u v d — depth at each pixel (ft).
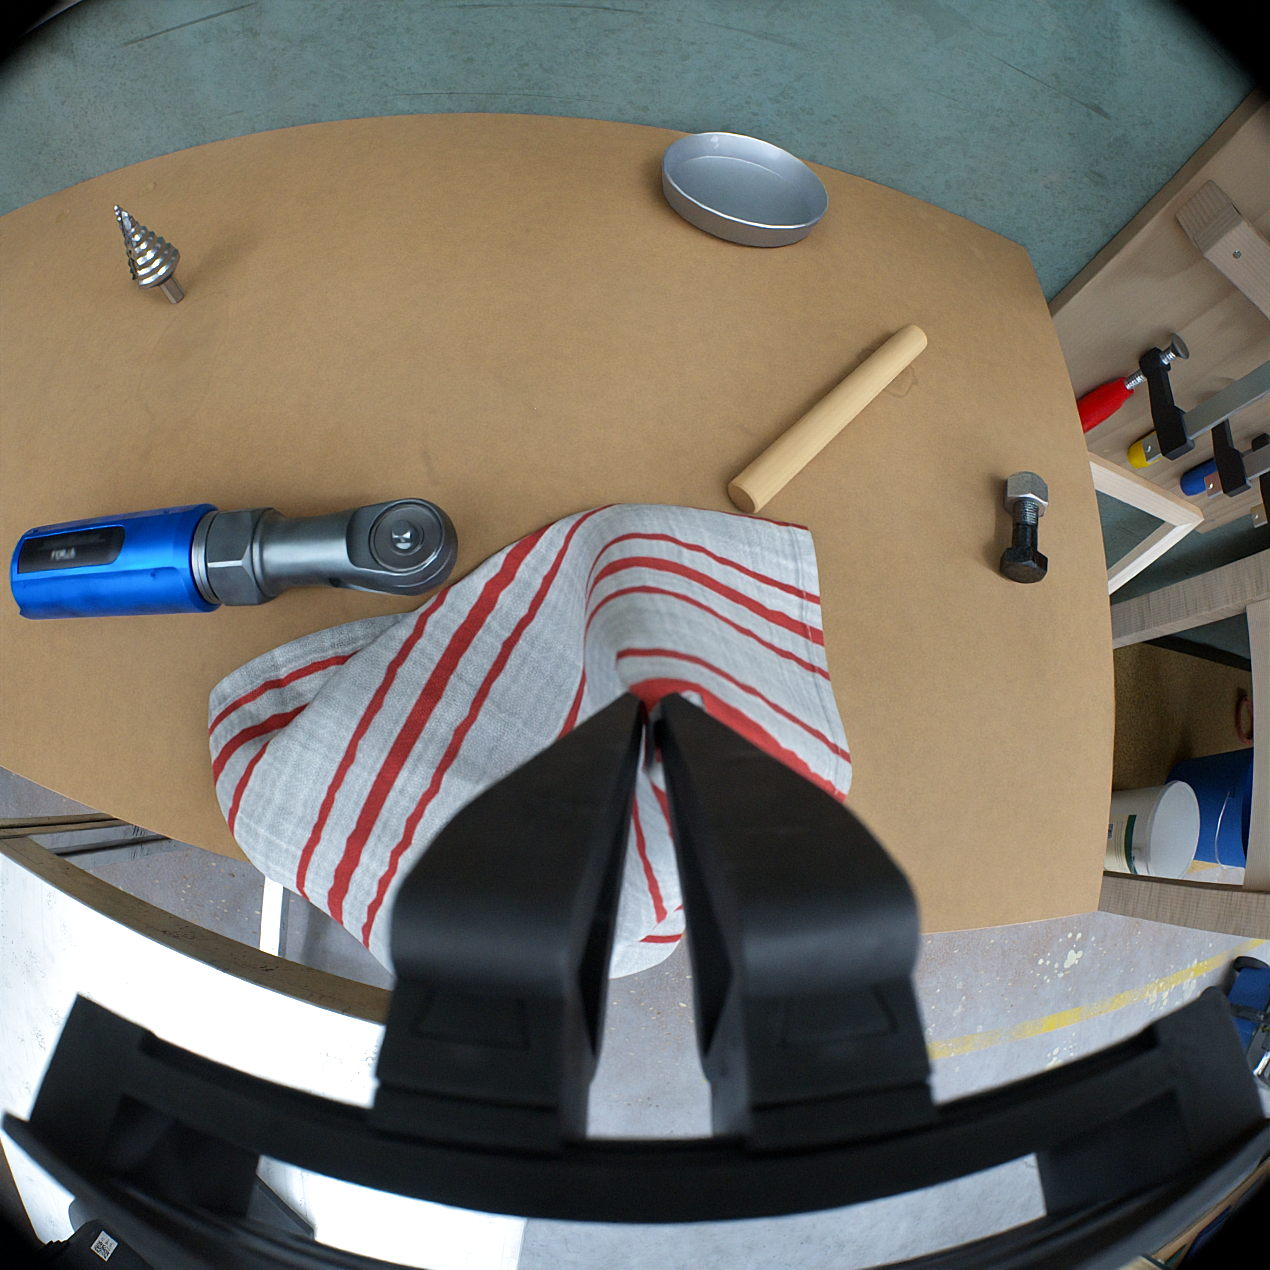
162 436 0.740
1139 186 0.702
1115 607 2.753
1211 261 0.625
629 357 0.829
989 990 3.384
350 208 0.855
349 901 0.643
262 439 0.754
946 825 0.740
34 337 0.752
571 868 0.206
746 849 0.214
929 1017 3.318
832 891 0.183
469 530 0.755
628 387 0.818
